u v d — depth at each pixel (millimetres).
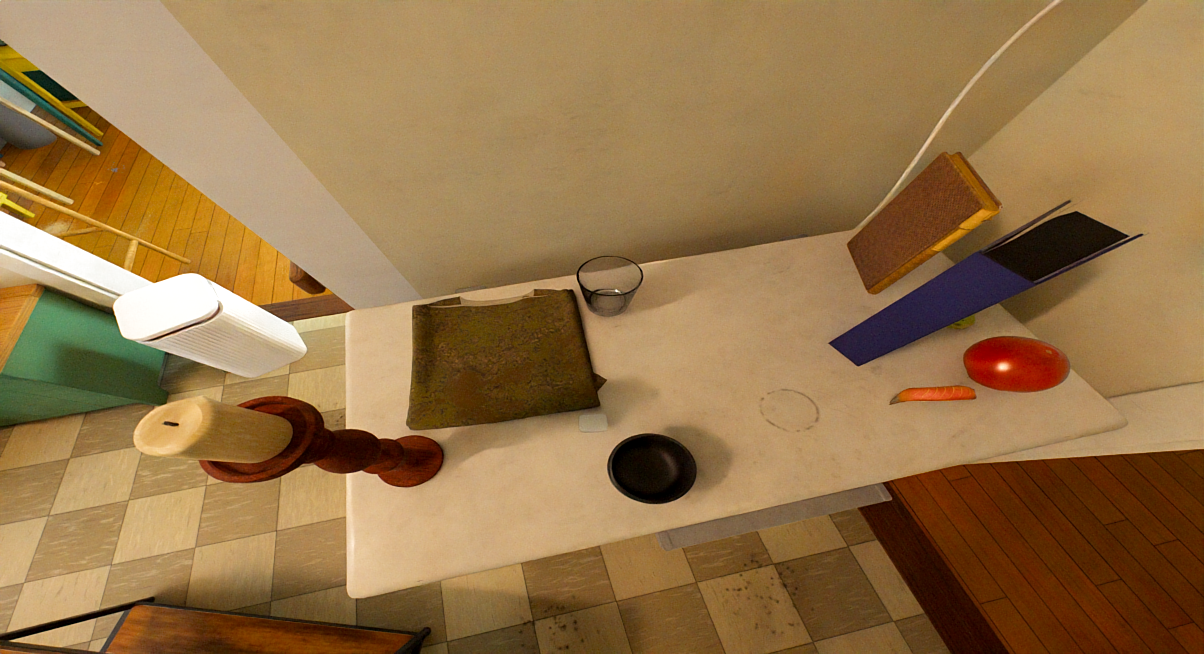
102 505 1200
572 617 1032
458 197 498
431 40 330
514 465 449
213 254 1752
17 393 1091
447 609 1046
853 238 601
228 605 1059
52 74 301
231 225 1849
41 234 1068
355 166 427
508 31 335
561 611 1040
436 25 320
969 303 350
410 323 555
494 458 453
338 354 1468
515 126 420
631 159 495
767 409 479
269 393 1388
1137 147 466
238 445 213
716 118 462
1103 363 553
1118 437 548
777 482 434
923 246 472
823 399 484
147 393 1321
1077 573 1064
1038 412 471
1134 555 1084
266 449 232
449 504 428
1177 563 1072
